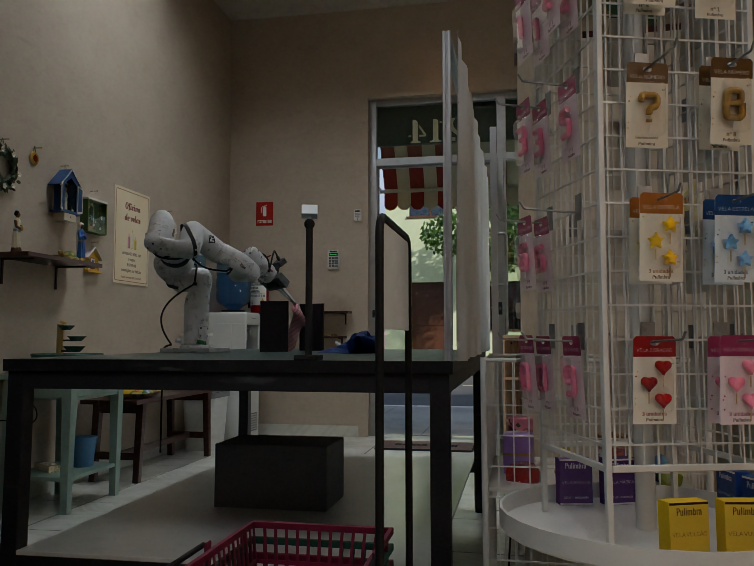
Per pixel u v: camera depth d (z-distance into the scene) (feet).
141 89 15.768
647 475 3.954
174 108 17.256
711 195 3.716
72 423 11.011
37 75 12.396
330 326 19.617
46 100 12.613
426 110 20.387
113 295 14.547
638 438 3.985
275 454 7.842
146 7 16.059
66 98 13.165
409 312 4.702
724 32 4.122
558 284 4.441
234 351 9.771
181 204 17.520
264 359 6.169
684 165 4.482
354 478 9.499
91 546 6.466
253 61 20.624
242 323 18.124
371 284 19.717
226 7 19.997
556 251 4.178
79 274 13.447
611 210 7.629
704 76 3.701
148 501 8.209
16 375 6.503
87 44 13.840
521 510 4.374
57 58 12.938
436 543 5.685
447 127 5.893
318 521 7.290
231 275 9.342
